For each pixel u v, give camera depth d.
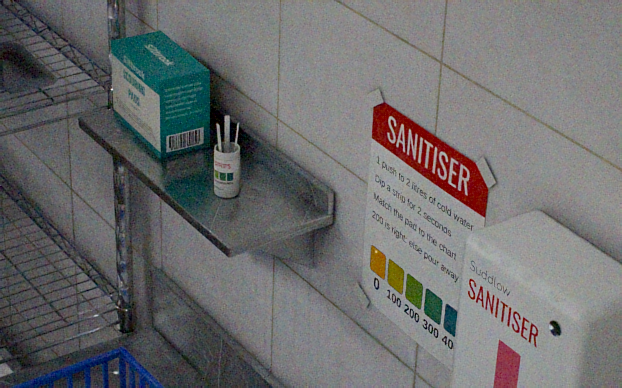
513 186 1.538
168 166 1.924
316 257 1.906
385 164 1.720
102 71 2.227
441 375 1.741
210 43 1.987
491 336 1.464
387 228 1.750
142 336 2.326
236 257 2.088
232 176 1.846
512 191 1.542
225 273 2.129
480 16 1.510
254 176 1.910
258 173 1.916
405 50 1.631
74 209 2.531
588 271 1.406
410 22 1.610
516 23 1.467
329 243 1.871
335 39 1.738
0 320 3.006
